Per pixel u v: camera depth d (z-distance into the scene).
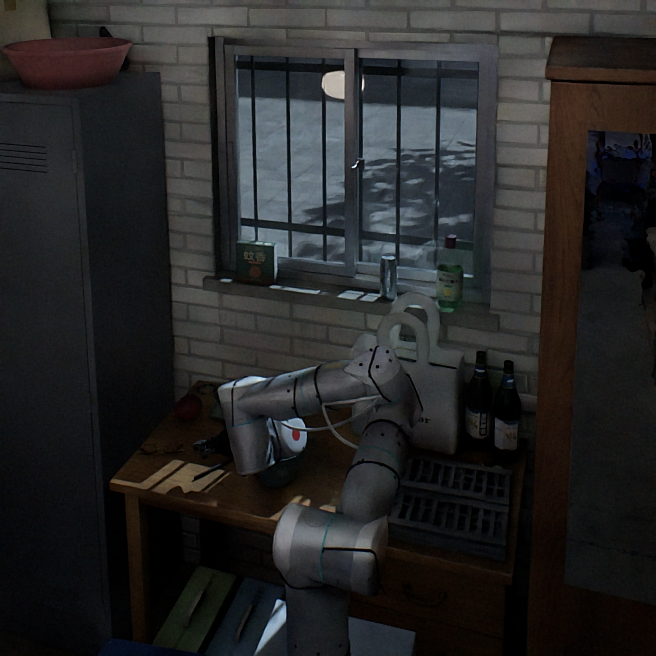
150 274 2.574
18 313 2.353
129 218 2.434
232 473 2.222
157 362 2.647
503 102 2.256
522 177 2.273
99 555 2.412
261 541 2.781
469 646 1.941
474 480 2.123
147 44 2.594
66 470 2.397
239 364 2.689
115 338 2.390
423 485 2.104
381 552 1.516
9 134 2.252
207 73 2.539
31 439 2.421
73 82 2.266
